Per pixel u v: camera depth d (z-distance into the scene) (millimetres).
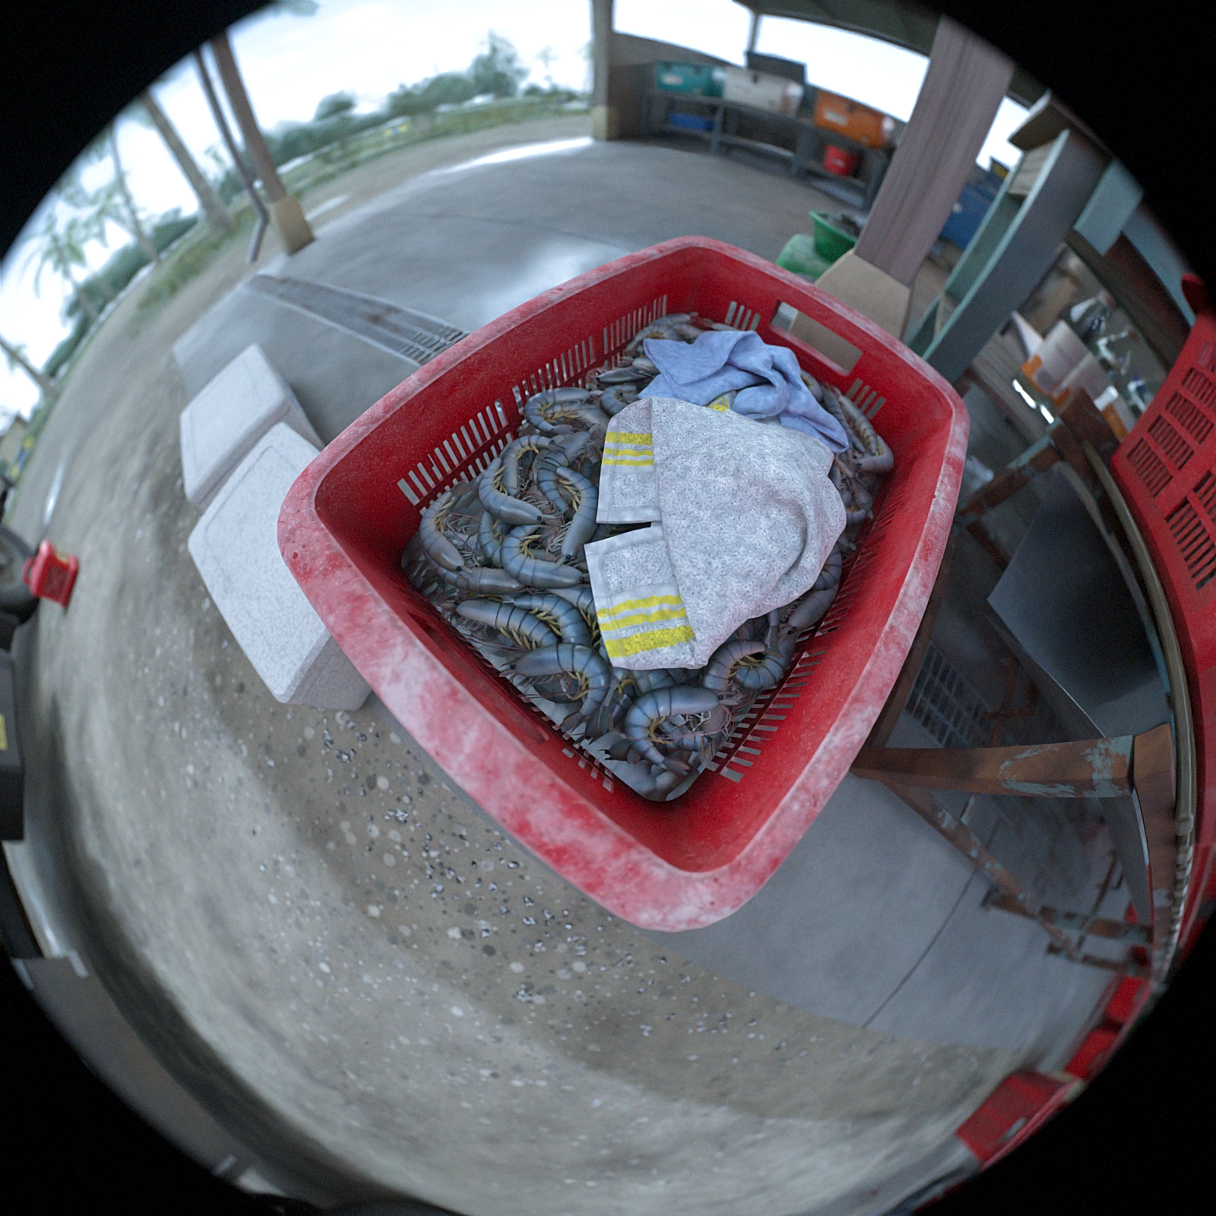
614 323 376
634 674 287
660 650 272
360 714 495
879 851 433
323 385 693
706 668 291
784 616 317
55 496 737
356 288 841
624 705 314
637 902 166
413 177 1427
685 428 299
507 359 309
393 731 490
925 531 231
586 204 1007
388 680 197
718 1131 241
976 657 519
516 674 300
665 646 274
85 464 758
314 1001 329
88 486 696
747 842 180
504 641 340
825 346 448
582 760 284
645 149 1540
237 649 516
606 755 313
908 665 395
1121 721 213
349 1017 328
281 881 405
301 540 222
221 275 1245
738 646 296
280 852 421
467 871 437
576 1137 248
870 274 316
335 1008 331
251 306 917
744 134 1832
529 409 360
